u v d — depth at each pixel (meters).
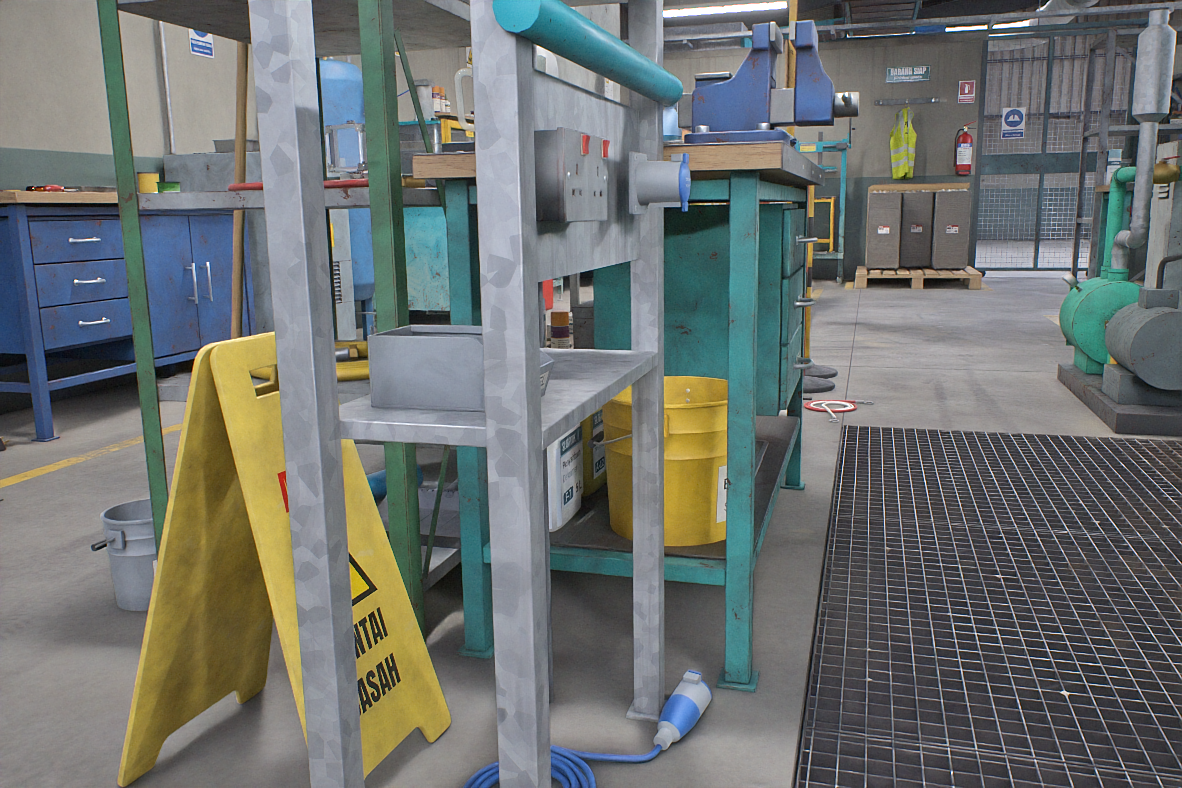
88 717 1.482
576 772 1.279
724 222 2.095
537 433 0.857
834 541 2.202
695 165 1.379
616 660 1.639
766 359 2.125
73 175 4.095
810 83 1.383
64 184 4.051
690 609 1.842
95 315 3.525
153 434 1.756
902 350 5.061
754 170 1.413
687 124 1.459
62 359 3.975
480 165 0.798
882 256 9.130
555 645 1.700
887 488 2.625
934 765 1.349
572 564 1.590
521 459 0.838
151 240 3.786
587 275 10.795
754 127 1.411
